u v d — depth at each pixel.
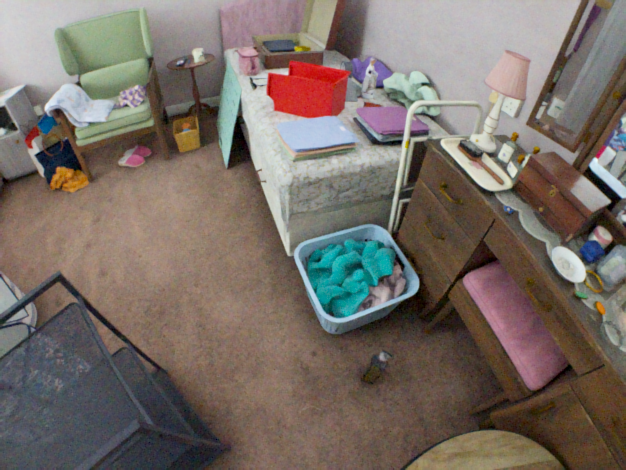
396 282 1.228
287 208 1.181
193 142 2.056
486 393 1.095
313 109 1.291
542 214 0.724
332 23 1.641
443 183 0.927
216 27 2.044
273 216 1.613
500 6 0.858
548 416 0.638
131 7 1.657
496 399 0.879
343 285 1.169
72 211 1.654
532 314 0.843
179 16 1.861
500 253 0.762
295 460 0.928
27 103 1.724
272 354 1.196
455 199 0.898
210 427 0.980
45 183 1.842
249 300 1.351
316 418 1.036
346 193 1.237
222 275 1.427
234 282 1.407
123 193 1.777
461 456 0.613
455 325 1.310
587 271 0.602
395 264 1.281
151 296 1.320
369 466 0.921
